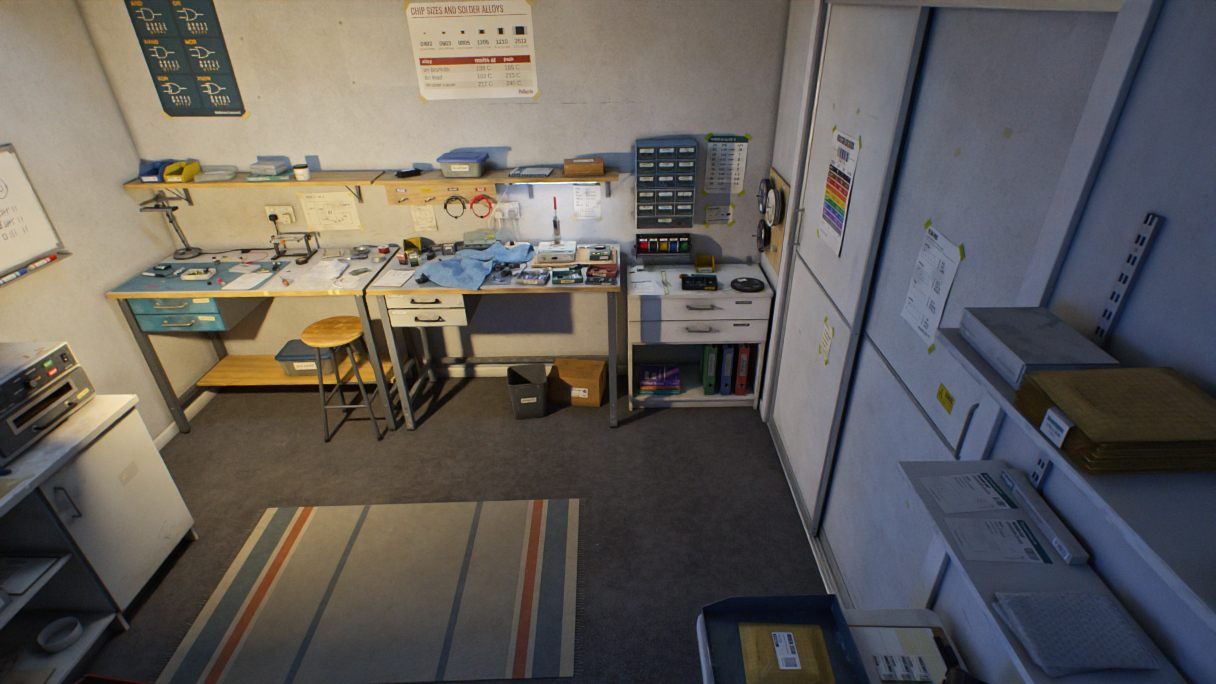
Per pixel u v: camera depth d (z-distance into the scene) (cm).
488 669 223.7
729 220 345.6
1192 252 88.8
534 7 292.2
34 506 206.5
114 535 233.0
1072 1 111.7
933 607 164.1
